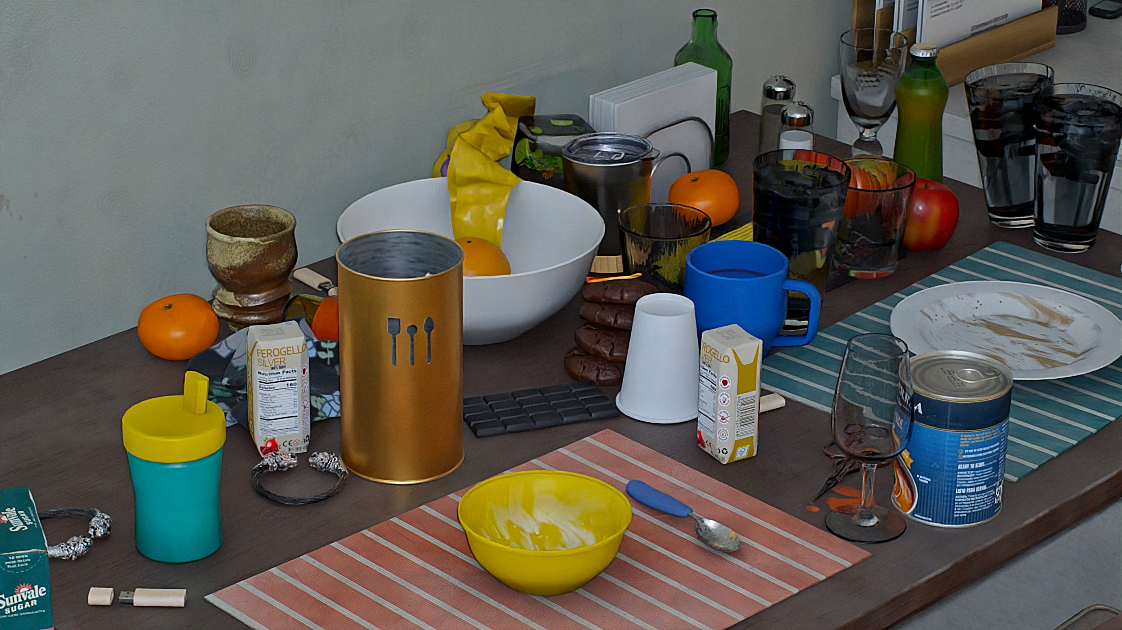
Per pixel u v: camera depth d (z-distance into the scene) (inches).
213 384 94.56
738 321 96.58
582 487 85.31
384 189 102.88
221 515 87.51
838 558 85.41
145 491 83.95
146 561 84.80
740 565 84.92
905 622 132.17
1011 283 102.65
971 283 102.60
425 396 88.51
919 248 106.75
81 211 97.99
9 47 93.66
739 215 110.56
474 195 102.78
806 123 112.05
